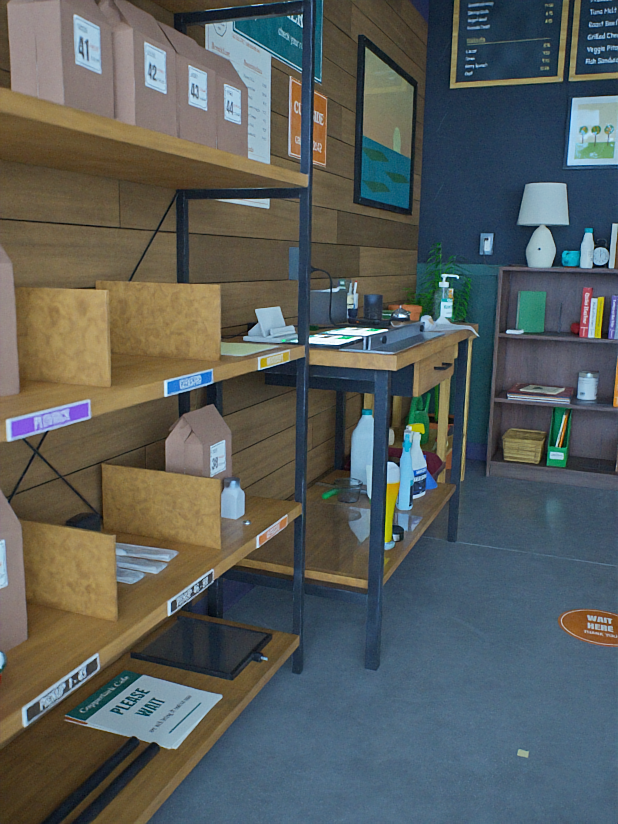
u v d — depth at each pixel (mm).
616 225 3806
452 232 4369
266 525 1873
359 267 3511
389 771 1750
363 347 2081
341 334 2375
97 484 1839
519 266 4015
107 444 1861
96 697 1798
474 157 4258
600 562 3008
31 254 1567
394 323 2980
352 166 3302
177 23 1959
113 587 1353
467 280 4382
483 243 4272
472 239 4335
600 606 2620
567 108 4044
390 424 4240
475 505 3682
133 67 1416
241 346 1880
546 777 1741
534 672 2188
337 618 2492
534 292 4108
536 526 3405
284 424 2861
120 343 1721
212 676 1906
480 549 3118
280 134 2610
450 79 4214
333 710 1983
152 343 1690
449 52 4214
